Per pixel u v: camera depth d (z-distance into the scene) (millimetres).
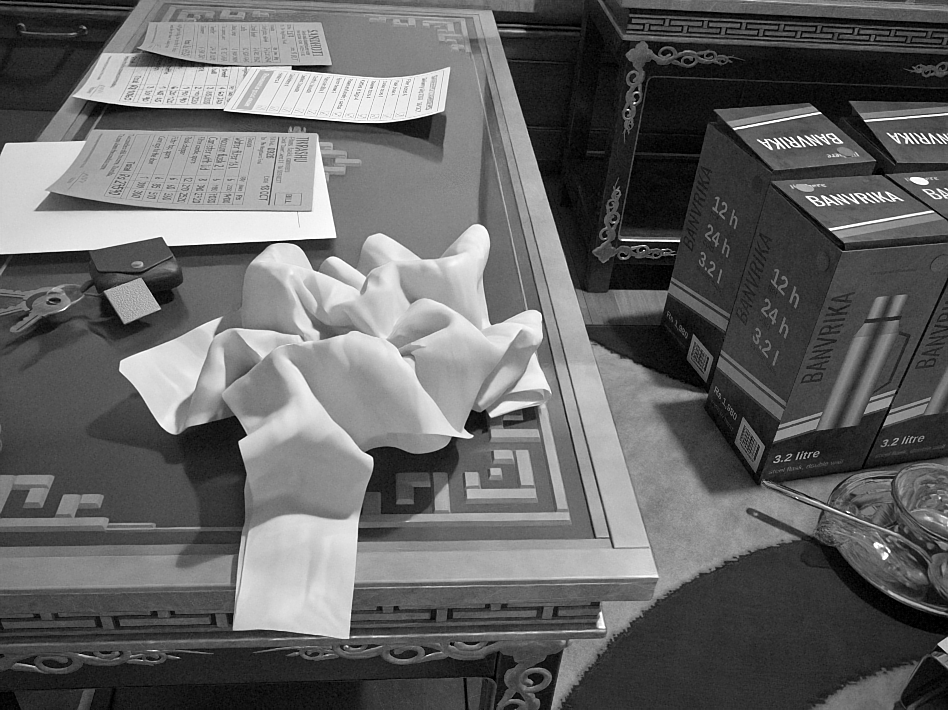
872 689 1141
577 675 1127
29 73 2002
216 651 572
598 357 1662
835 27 1540
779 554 1310
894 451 1460
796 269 1261
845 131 1527
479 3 1977
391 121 959
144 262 677
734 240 1453
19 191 792
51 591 474
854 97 2189
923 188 1318
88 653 563
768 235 1320
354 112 981
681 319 1648
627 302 1831
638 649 1164
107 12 1918
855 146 1416
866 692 1137
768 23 1527
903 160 1395
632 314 1798
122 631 530
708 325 1563
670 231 1839
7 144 863
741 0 1478
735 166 1423
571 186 2011
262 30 1173
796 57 1580
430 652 590
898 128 1466
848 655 1179
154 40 1108
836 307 1221
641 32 1518
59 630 526
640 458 1452
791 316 1283
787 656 1171
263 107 972
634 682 1125
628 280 1899
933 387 1385
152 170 837
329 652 580
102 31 1949
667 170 2070
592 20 1879
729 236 1465
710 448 1483
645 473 1425
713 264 1521
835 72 1602
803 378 1293
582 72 1945
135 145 878
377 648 582
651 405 1561
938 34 1560
